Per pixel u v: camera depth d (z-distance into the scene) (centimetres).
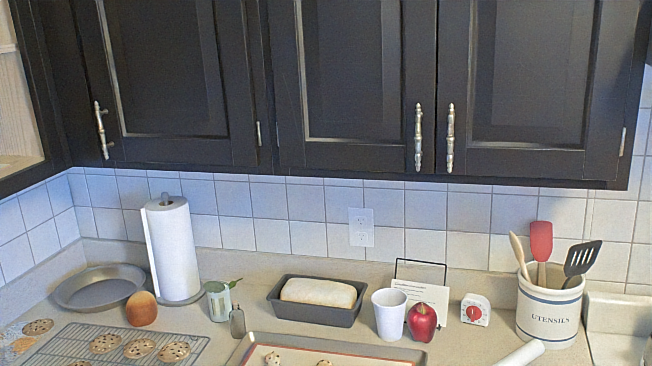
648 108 125.7
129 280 175.6
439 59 102.8
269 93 116.4
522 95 101.3
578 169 102.9
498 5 97.2
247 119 117.6
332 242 159.6
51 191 171.3
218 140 121.3
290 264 163.9
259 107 118.1
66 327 153.1
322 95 111.5
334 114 112.2
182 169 128.6
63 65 127.6
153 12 115.2
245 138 119.2
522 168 105.6
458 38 100.7
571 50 96.7
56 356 141.0
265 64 114.4
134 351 137.1
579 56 96.9
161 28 115.9
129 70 121.4
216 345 141.8
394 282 148.5
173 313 156.9
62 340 147.4
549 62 98.1
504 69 100.6
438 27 101.0
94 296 167.6
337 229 157.7
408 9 101.3
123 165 132.8
